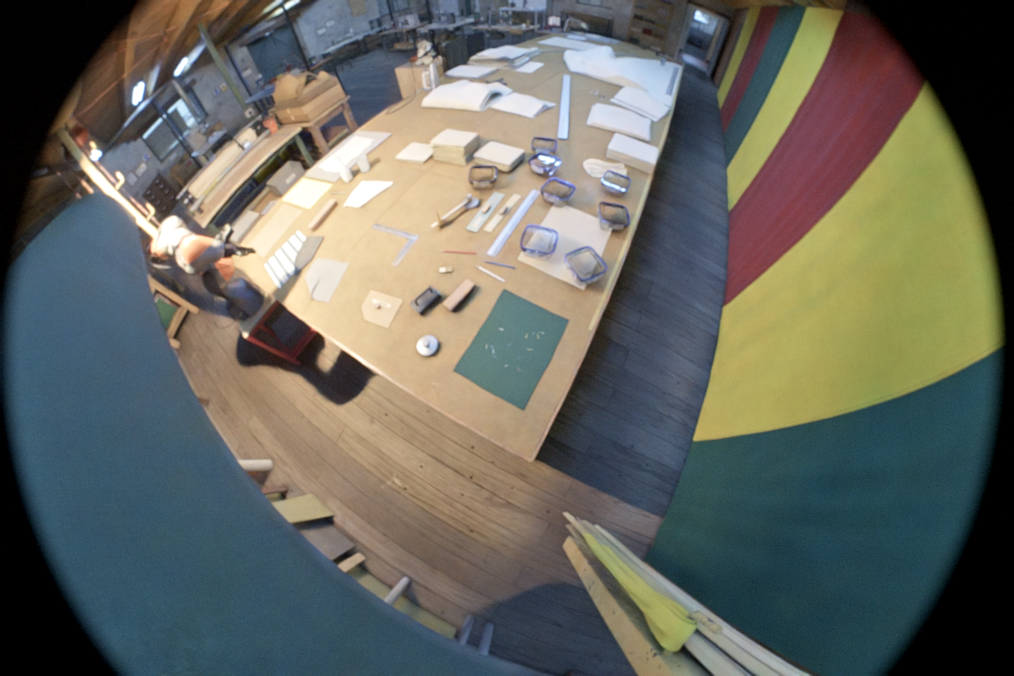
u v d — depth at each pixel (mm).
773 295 1240
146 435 65
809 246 943
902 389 288
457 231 1285
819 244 859
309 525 1405
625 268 2148
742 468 1007
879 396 385
